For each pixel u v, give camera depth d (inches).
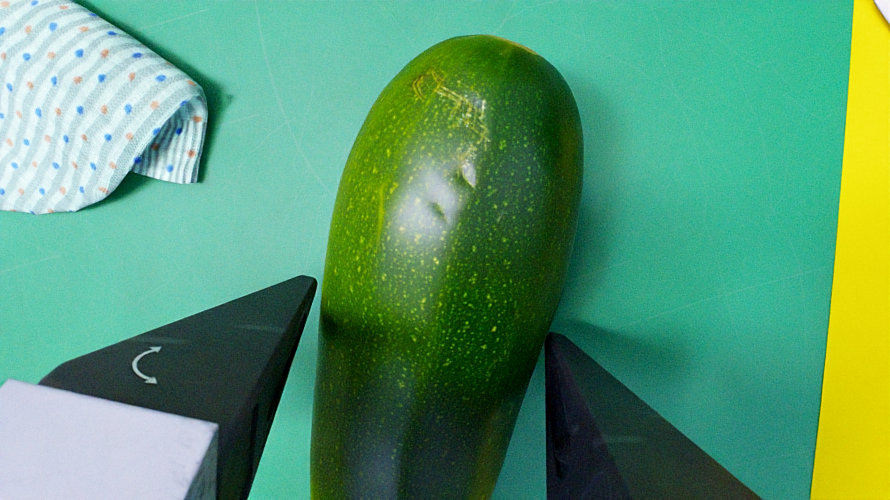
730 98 5.36
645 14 5.38
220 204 6.07
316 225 5.96
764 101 5.32
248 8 5.84
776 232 5.42
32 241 6.38
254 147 5.96
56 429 2.12
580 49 5.49
